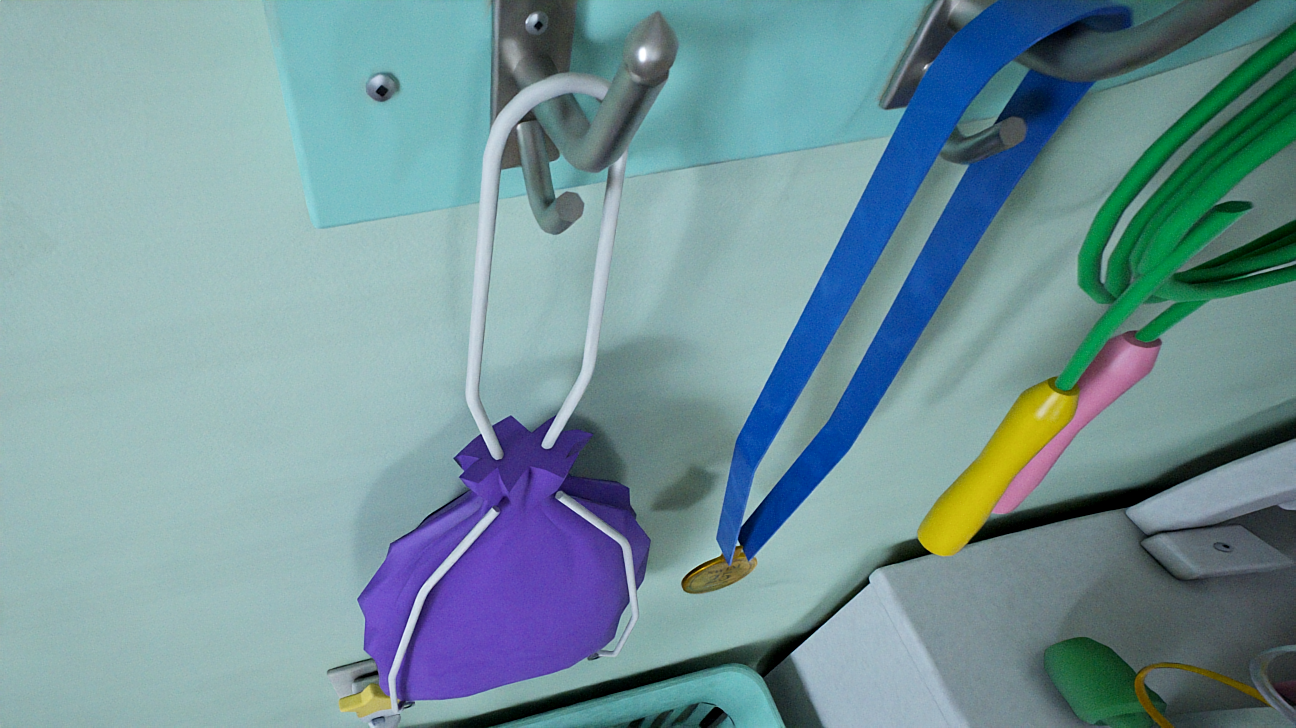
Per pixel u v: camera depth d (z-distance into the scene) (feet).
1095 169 1.105
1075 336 1.531
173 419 1.048
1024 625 2.256
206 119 0.707
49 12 0.603
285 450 1.173
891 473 1.907
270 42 0.664
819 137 0.835
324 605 1.697
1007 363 1.557
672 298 1.103
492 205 0.671
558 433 1.021
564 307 1.059
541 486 1.076
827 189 0.995
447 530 1.173
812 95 0.784
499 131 0.611
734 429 1.493
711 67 0.727
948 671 2.181
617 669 2.875
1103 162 1.097
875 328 1.313
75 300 0.840
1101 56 0.629
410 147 0.718
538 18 0.626
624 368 1.221
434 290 0.967
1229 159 0.834
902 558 2.602
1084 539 2.406
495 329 1.060
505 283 0.989
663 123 0.768
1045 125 0.741
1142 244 0.927
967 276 1.250
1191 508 2.289
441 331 1.035
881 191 0.797
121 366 0.941
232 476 1.195
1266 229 1.363
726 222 0.999
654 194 0.927
